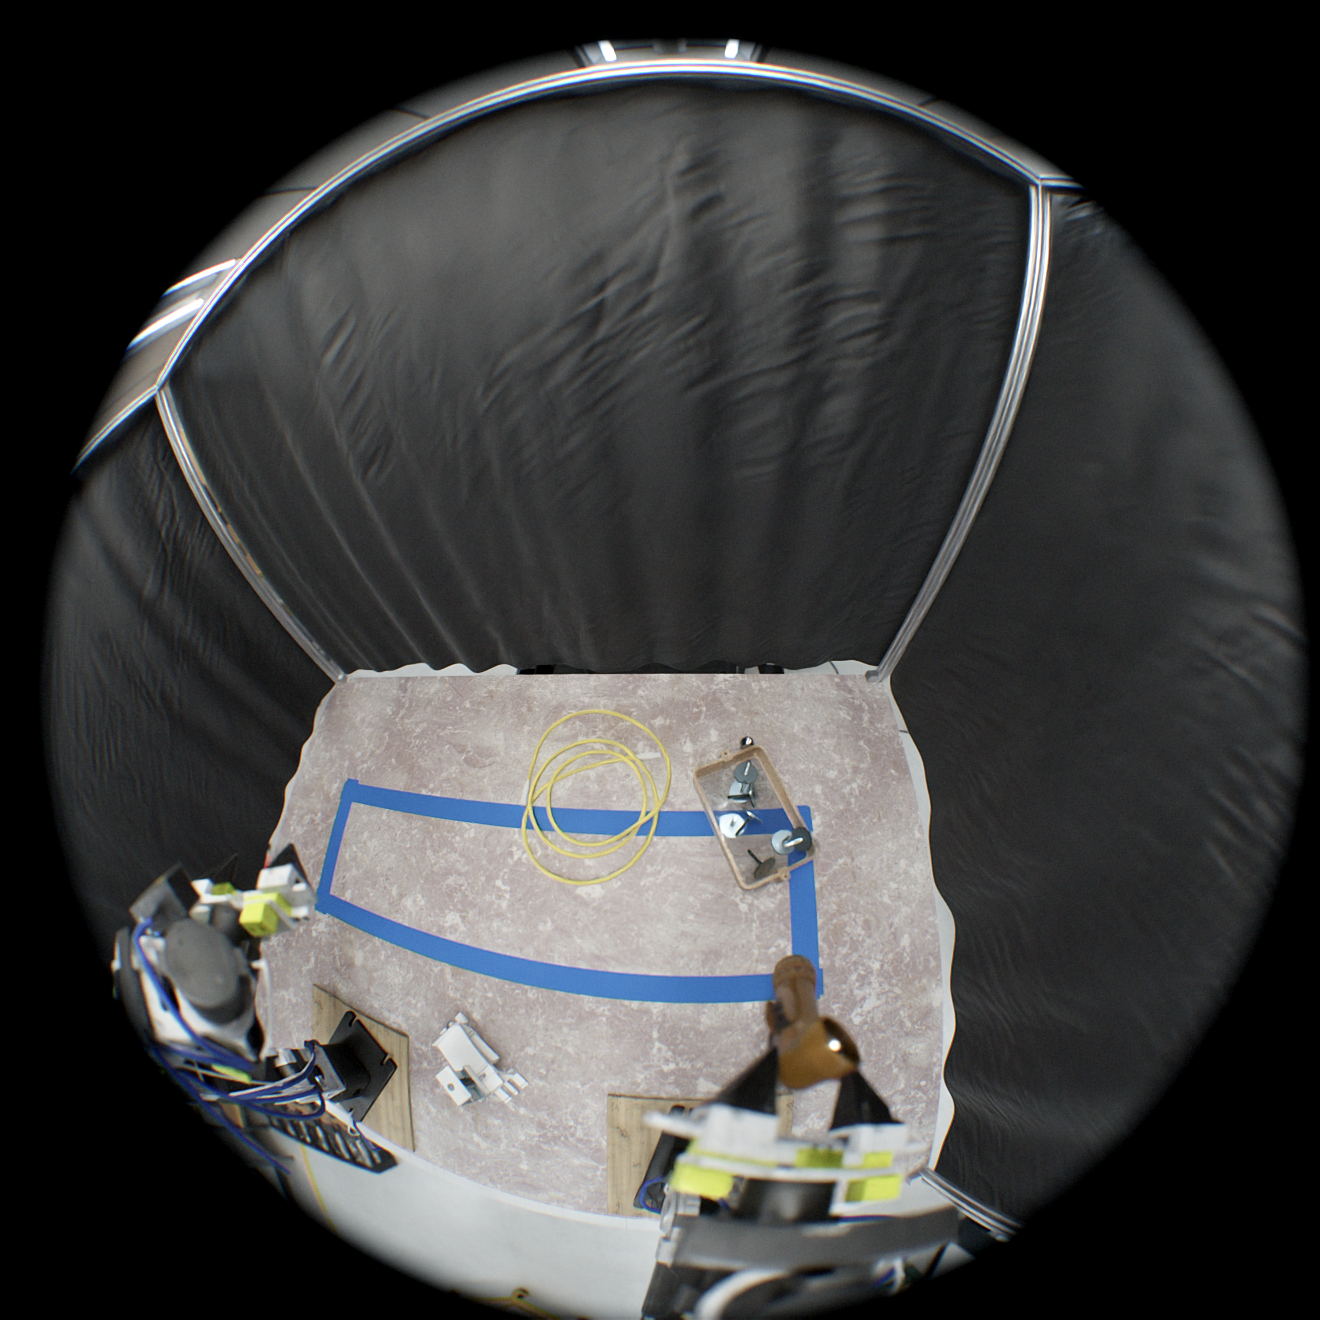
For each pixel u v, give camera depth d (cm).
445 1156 19.2
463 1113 25.7
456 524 44.7
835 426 34.0
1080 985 14.3
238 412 19.9
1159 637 13.1
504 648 66.9
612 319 26.0
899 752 58.4
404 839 51.5
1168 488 9.0
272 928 14.3
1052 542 26.0
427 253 15.5
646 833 53.1
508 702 67.1
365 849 49.7
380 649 67.4
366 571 49.6
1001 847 32.5
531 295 22.0
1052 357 15.7
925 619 53.9
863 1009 35.9
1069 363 14.0
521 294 21.7
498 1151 22.3
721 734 62.1
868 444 34.7
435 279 18.5
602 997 39.4
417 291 18.9
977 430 30.2
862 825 51.8
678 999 39.3
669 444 36.9
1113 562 18.1
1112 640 19.3
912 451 35.5
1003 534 33.4
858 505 41.7
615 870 50.0
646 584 55.7
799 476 40.1
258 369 16.9
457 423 33.5
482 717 65.4
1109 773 18.5
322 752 60.8
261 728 48.6
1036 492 26.3
